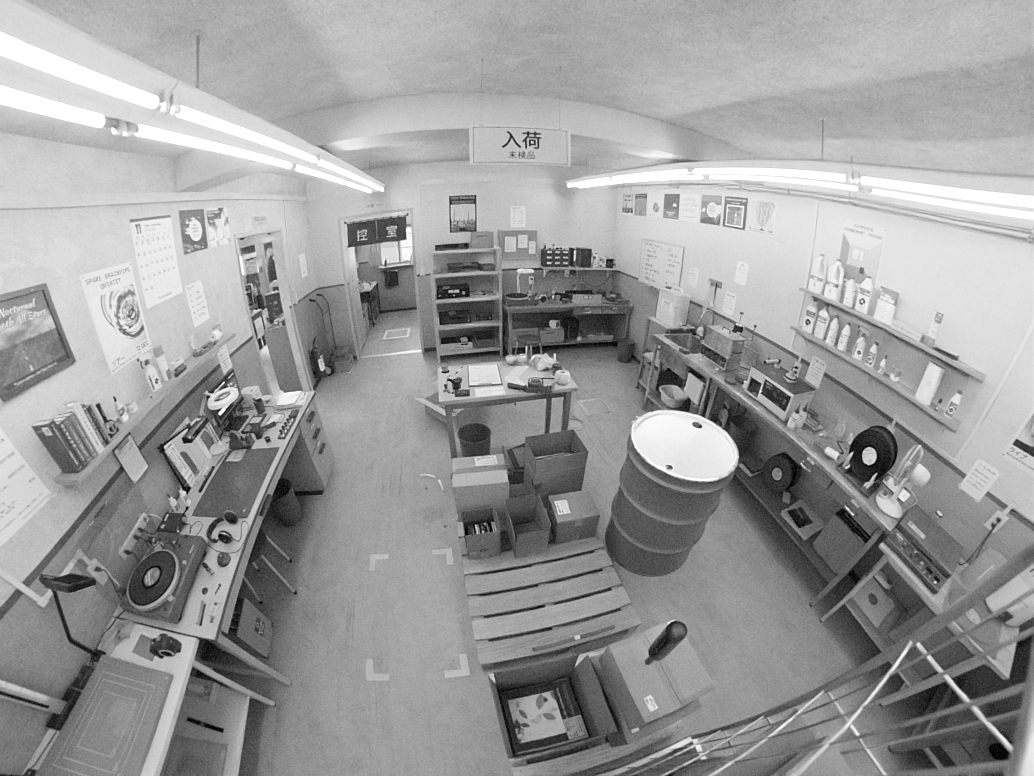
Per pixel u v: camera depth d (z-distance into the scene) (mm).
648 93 1255
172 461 1224
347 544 2015
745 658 1222
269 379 4192
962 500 732
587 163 3819
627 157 3120
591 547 1966
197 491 1331
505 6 601
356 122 1361
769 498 2110
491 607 1609
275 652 1215
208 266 1679
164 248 1170
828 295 1592
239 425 1914
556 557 1909
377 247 6228
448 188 3901
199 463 1457
